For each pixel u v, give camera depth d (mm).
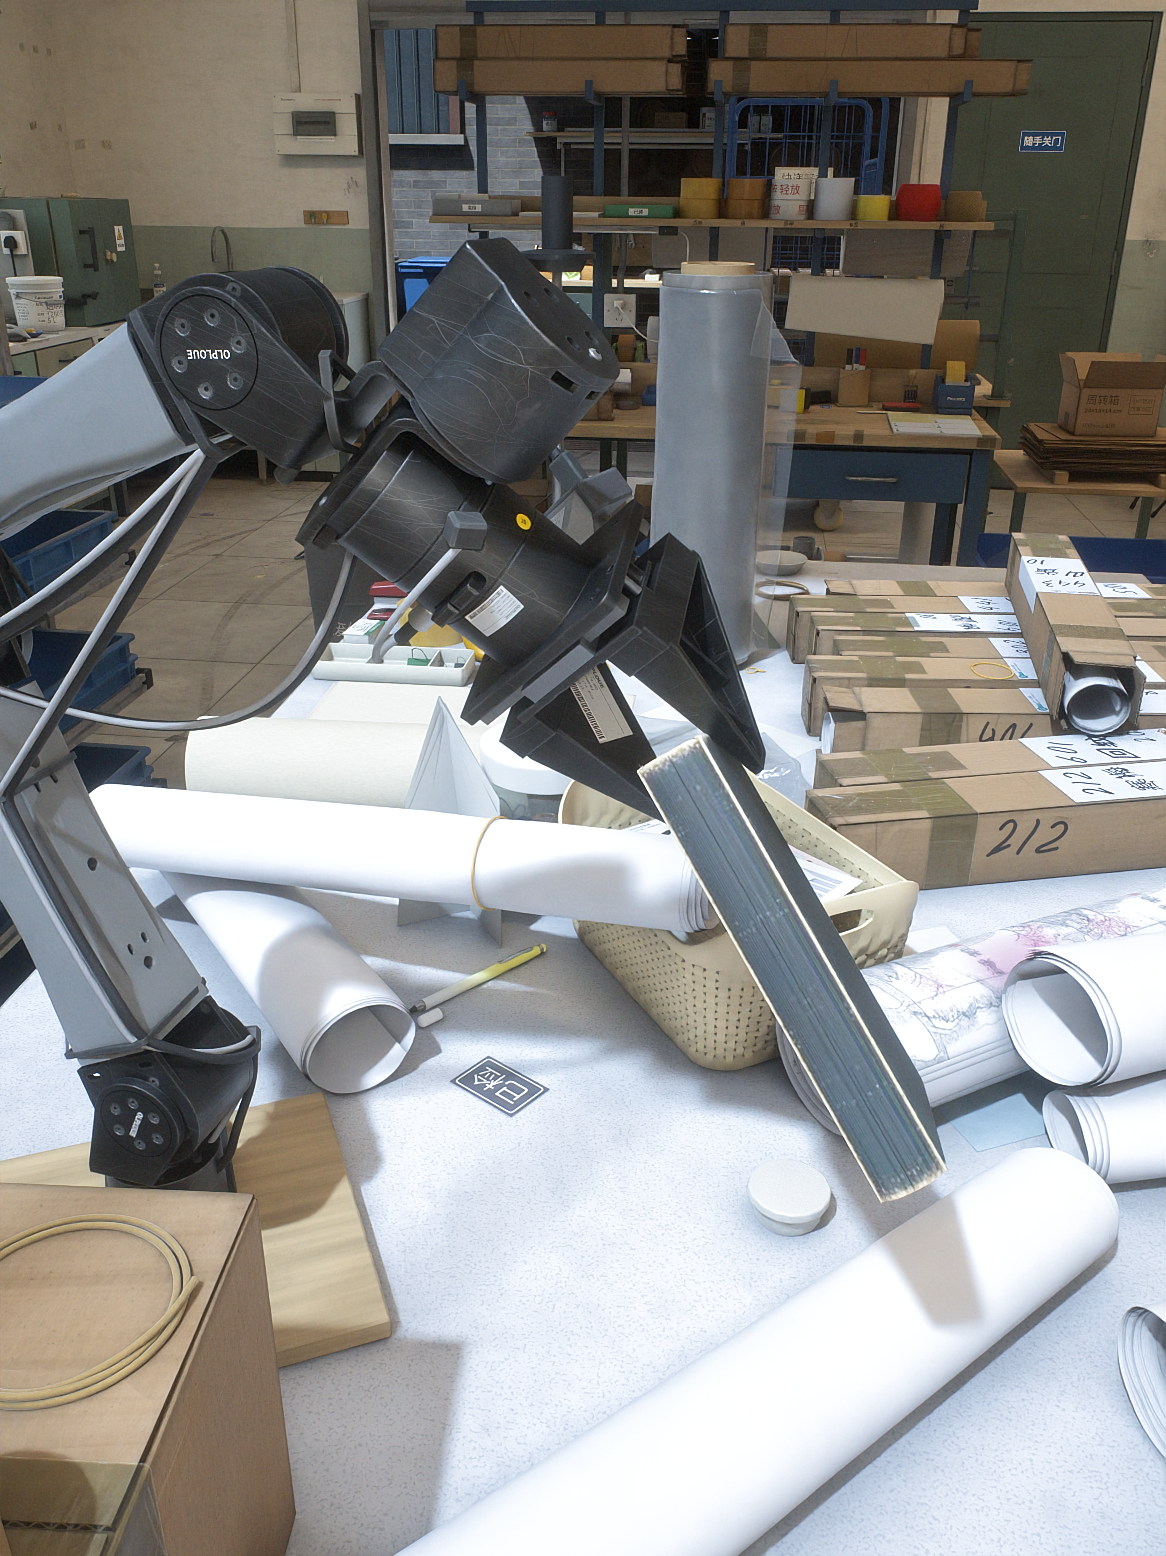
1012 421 6276
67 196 5532
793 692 1641
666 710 1580
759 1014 907
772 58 3176
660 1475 564
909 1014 849
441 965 1059
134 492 6160
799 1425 598
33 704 606
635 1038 970
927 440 3143
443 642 1789
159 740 3419
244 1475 528
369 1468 643
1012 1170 755
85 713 612
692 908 859
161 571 4909
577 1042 965
